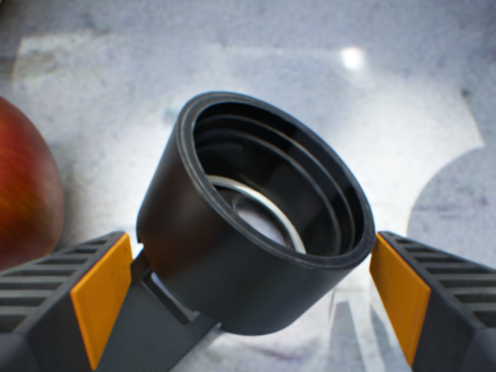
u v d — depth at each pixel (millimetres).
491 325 84
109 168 164
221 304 116
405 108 165
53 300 84
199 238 103
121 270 123
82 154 164
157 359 138
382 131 165
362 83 165
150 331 136
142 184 164
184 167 98
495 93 165
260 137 139
